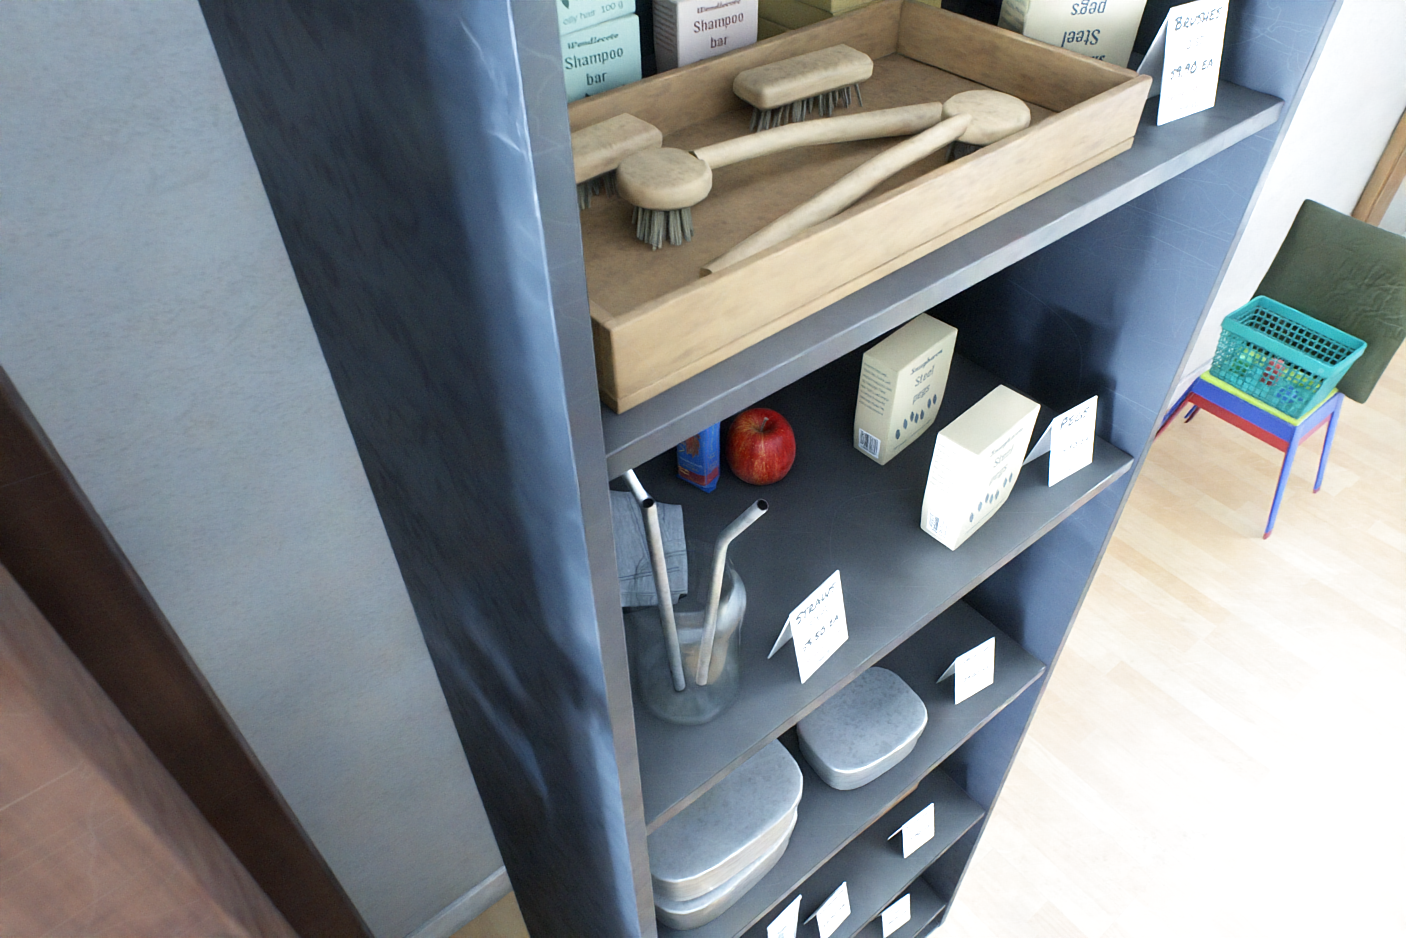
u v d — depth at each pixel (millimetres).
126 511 905
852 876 1295
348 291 542
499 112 291
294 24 407
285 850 1160
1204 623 2260
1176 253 759
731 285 415
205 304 846
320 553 1084
